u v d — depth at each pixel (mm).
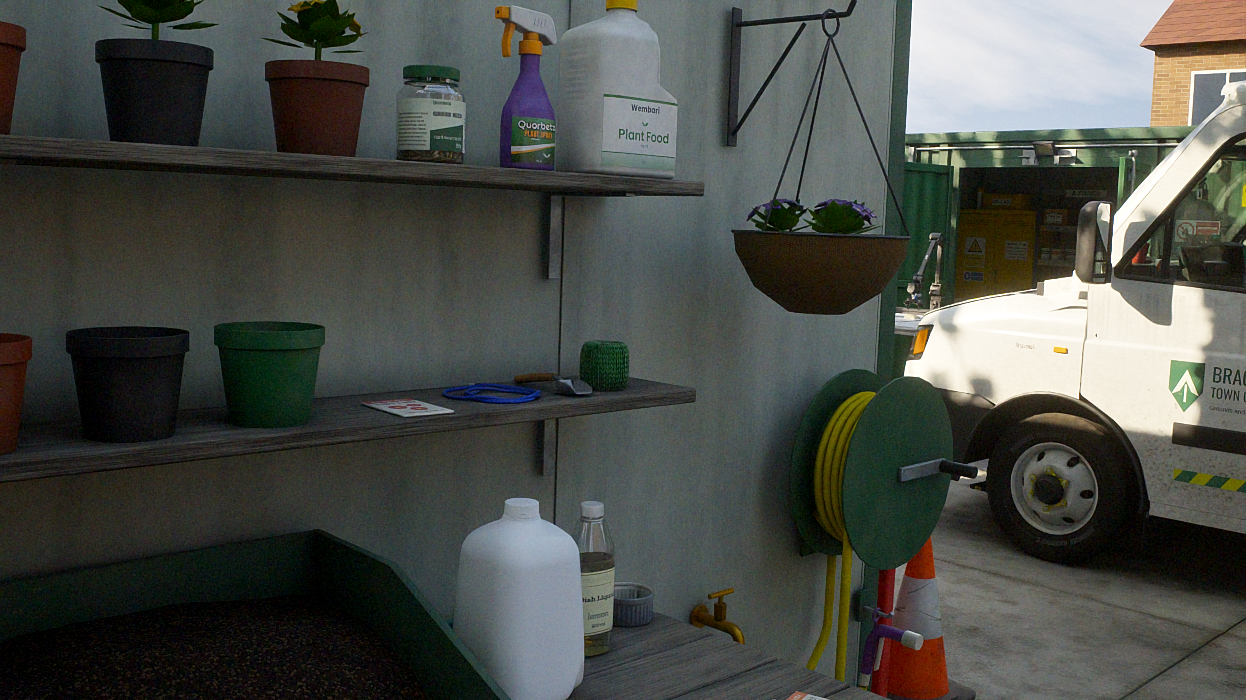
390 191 1635
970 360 5458
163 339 1221
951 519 6018
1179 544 5635
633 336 1997
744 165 2151
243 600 1490
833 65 2307
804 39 2236
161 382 1232
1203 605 4683
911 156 10568
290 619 1424
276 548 1520
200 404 1472
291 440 1324
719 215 2117
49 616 1324
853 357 2455
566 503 1923
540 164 1598
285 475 1566
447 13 1669
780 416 2302
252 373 1321
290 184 1528
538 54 1591
